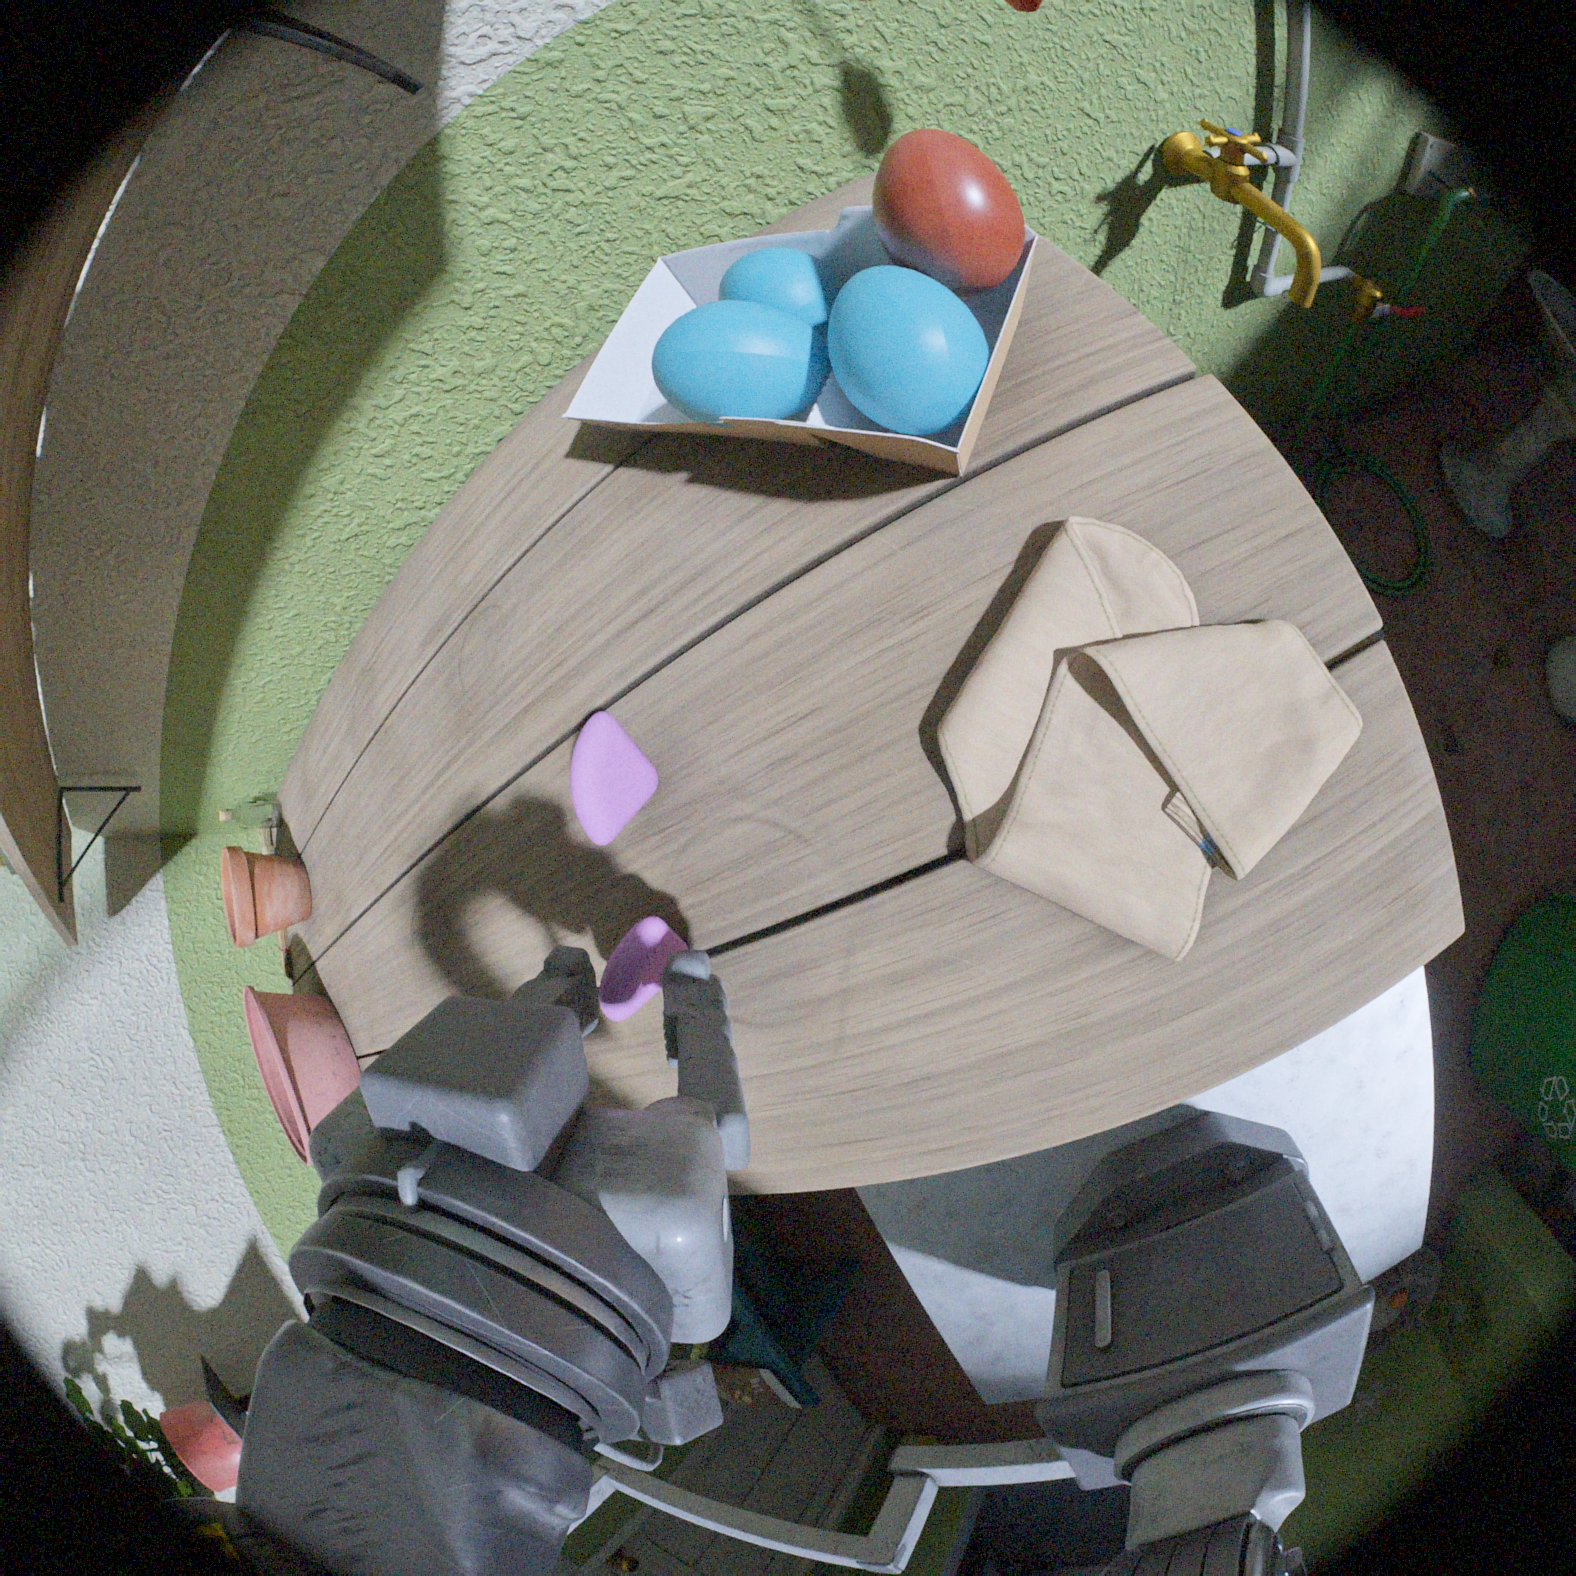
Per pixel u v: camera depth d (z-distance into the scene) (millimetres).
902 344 135
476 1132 63
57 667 168
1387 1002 225
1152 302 349
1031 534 183
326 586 366
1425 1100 186
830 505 217
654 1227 67
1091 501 171
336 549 339
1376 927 121
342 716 437
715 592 241
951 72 118
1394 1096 207
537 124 115
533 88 89
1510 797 438
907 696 205
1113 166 183
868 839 212
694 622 246
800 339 164
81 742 246
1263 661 137
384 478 309
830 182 212
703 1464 612
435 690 346
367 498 315
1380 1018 227
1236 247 244
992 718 182
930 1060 199
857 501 212
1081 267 158
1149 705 155
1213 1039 151
